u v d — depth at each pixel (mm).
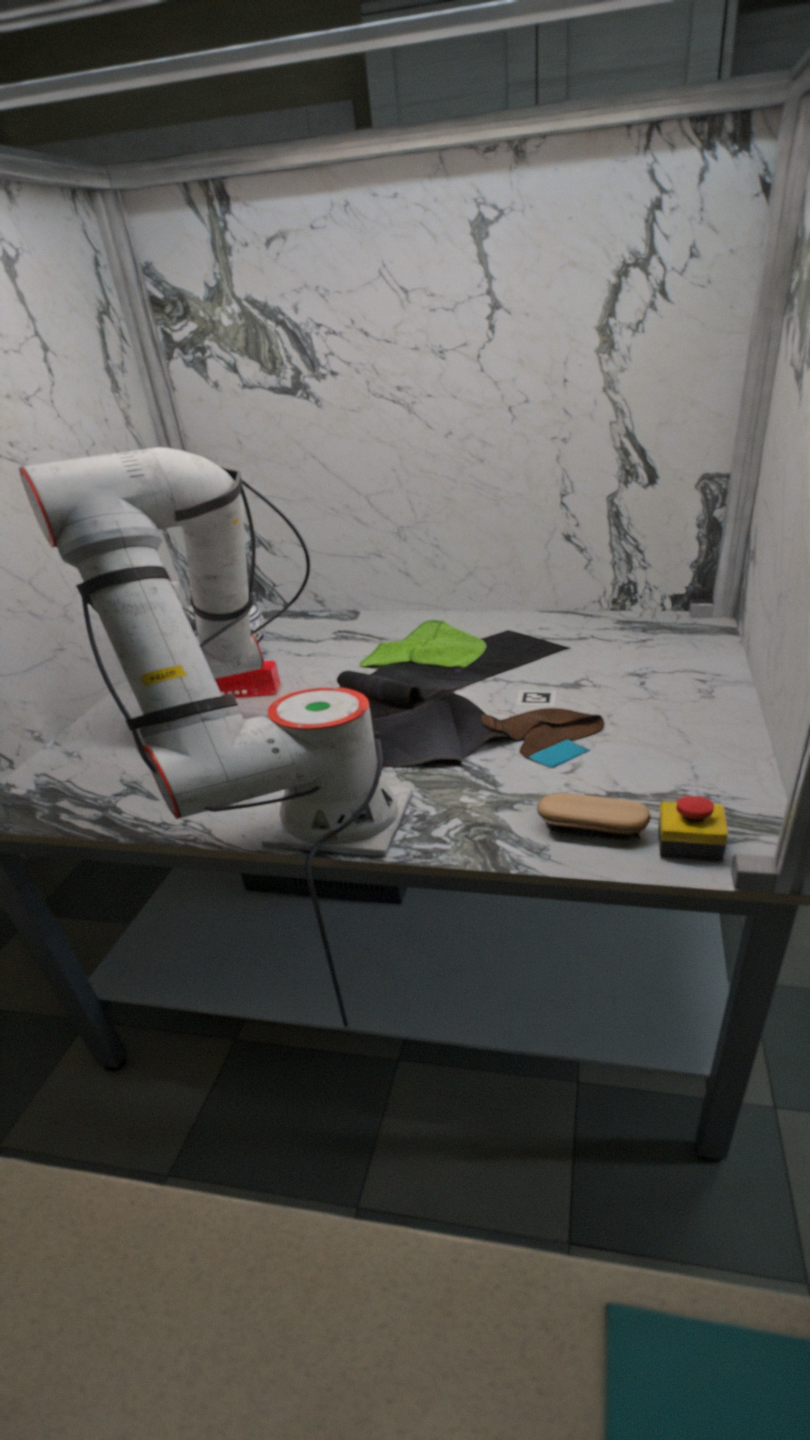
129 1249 527
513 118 1262
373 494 1726
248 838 1129
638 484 1598
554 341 1474
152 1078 1594
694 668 1491
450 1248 512
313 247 1463
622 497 1620
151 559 995
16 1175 579
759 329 1364
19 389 1313
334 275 1484
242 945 1614
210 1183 1396
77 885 2157
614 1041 1343
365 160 1367
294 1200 1356
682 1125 1420
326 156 1343
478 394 1558
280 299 1528
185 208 1468
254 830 1145
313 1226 531
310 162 1354
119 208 1467
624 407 1518
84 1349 478
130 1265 518
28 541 1354
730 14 1715
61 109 2301
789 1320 463
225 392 1658
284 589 1917
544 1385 445
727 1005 1145
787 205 1263
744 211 1302
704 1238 1252
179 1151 1453
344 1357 464
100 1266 519
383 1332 473
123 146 2221
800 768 863
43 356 1363
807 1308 467
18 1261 526
